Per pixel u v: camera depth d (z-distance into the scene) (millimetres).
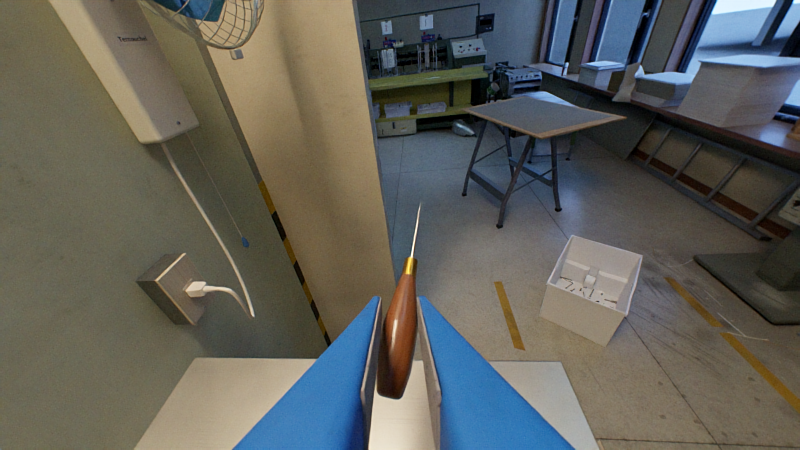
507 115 1939
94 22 384
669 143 2567
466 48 4196
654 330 1394
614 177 2653
